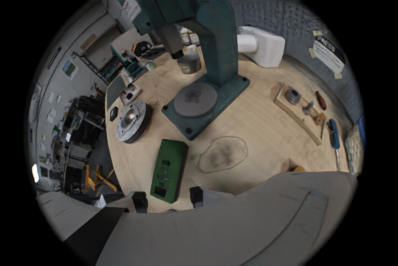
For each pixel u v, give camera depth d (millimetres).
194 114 191
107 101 453
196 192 75
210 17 70
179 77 307
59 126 891
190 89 221
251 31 162
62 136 1111
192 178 180
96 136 2011
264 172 147
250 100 208
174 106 213
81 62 782
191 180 179
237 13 172
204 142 201
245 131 186
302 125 140
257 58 228
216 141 195
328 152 87
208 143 198
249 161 164
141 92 341
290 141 148
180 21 74
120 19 549
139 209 58
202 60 322
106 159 1520
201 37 119
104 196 243
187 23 78
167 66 371
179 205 164
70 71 643
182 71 302
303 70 179
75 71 776
